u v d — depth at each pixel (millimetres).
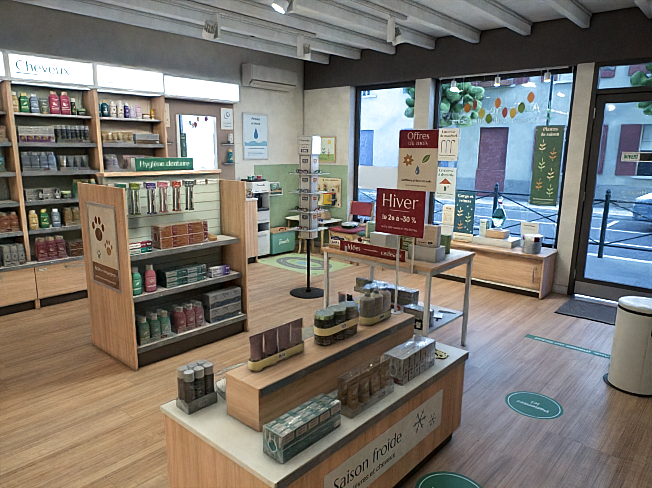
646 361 3103
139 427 2750
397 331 2473
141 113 5596
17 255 4537
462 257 3624
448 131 6124
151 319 3533
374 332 2338
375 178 7046
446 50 5884
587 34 4873
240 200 3979
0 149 4606
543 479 2352
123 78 5085
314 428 1742
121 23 5310
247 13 4518
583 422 2848
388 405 2020
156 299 3841
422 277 6018
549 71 5275
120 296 3424
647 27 4541
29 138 4581
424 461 2450
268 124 7089
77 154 5136
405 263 3409
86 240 3675
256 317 4544
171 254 3884
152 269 3544
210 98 6061
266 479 1571
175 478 2023
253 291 5360
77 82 4754
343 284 5672
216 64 6285
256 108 6880
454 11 4802
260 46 6119
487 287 5601
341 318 2212
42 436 2655
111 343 3647
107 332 3666
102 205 3394
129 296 3329
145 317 3481
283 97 7231
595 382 3341
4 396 3072
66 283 4850
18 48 4625
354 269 6378
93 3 4566
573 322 4501
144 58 5559
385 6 4221
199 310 3823
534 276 5209
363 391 1976
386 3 4201
